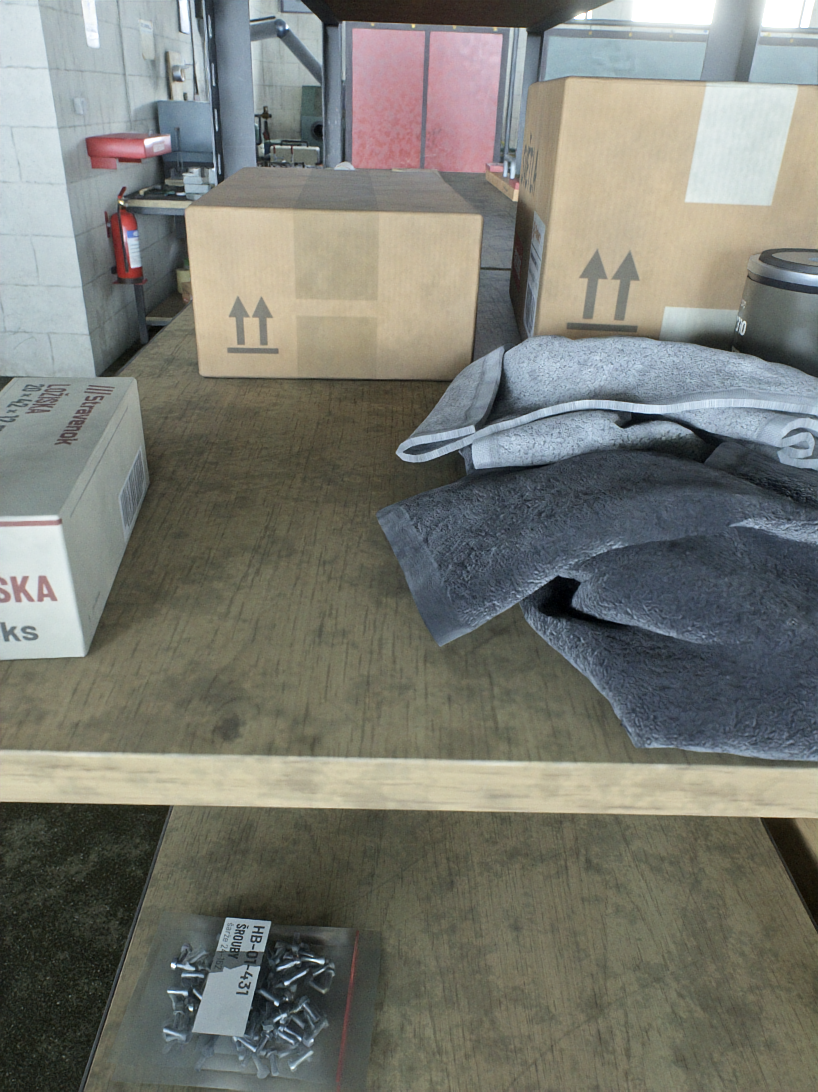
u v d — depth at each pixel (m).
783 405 0.332
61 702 0.235
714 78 0.775
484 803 0.227
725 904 0.602
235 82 0.775
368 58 4.056
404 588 0.296
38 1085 1.328
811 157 0.449
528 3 1.367
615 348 0.399
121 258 4.656
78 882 1.668
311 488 0.368
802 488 0.288
